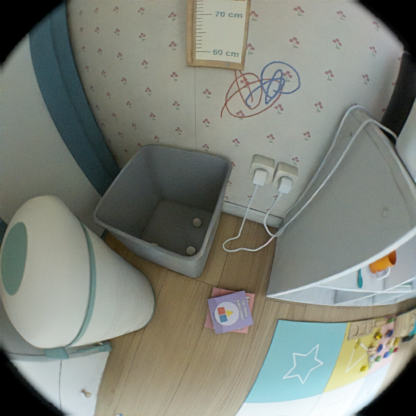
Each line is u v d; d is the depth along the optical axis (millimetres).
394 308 371
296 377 320
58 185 371
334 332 412
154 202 705
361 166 198
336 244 238
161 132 493
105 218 416
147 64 299
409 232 75
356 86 179
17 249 110
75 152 402
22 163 215
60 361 113
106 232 635
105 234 630
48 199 185
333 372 283
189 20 176
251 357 408
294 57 204
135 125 493
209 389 326
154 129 489
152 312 479
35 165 265
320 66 193
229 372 374
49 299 104
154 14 166
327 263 248
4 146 132
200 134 460
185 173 578
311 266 306
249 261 619
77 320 133
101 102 428
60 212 180
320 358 353
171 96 376
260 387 317
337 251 228
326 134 316
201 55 254
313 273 286
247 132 407
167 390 310
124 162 688
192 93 356
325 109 268
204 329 474
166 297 533
